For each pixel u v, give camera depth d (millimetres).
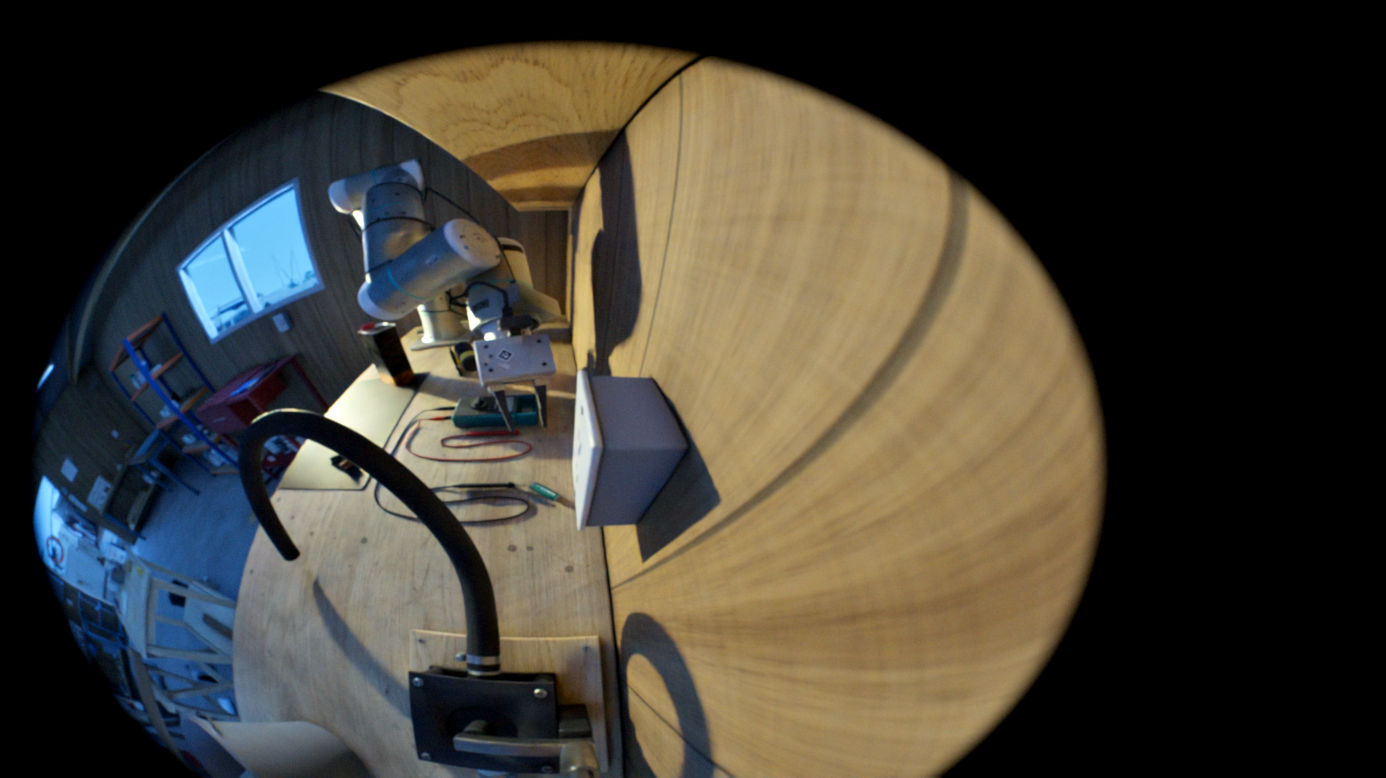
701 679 83
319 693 161
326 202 316
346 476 425
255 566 279
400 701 188
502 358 330
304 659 195
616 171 109
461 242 199
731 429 87
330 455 460
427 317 718
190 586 542
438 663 225
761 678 50
